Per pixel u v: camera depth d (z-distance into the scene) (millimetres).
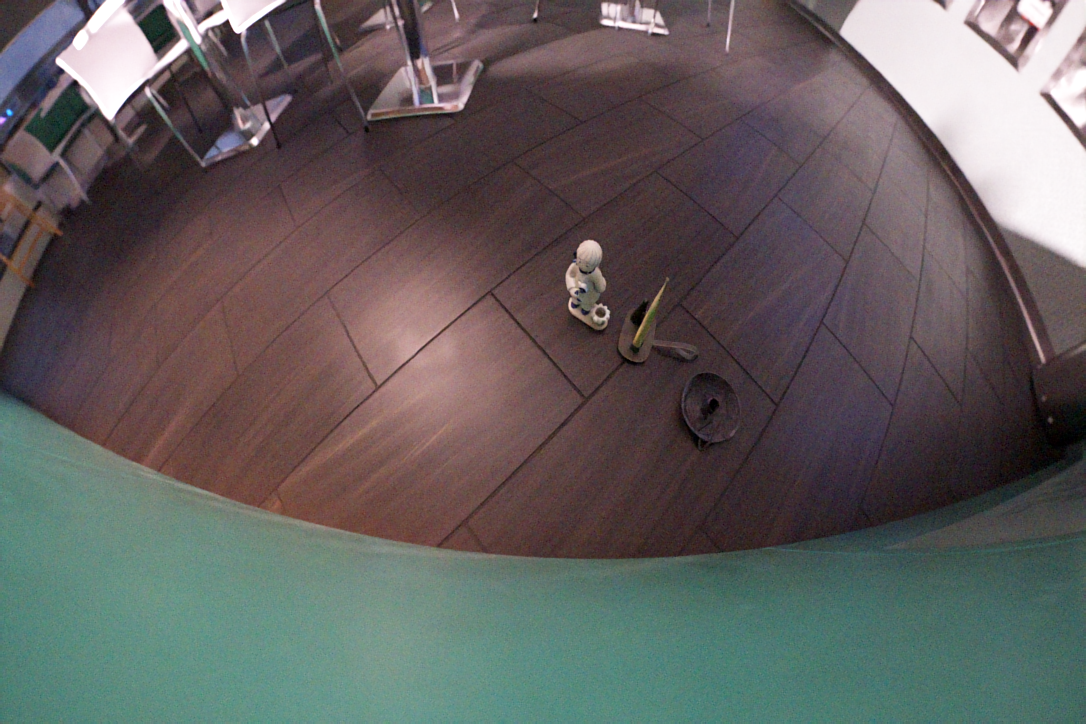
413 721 65
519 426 595
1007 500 252
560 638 141
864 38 1609
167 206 870
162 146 1119
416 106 941
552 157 868
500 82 1044
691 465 575
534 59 1130
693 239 771
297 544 253
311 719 53
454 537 522
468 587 229
